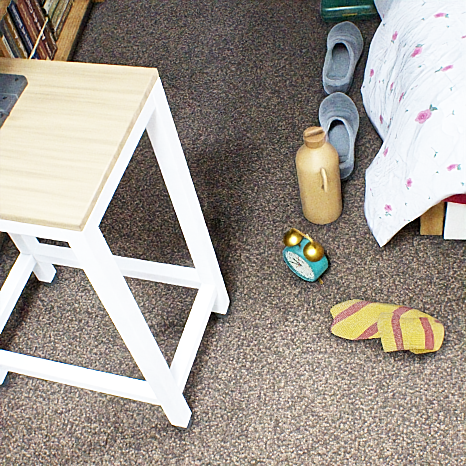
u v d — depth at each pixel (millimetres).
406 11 1588
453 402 1480
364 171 1846
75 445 1550
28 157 1072
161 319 1693
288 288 1689
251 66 2124
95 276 1090
